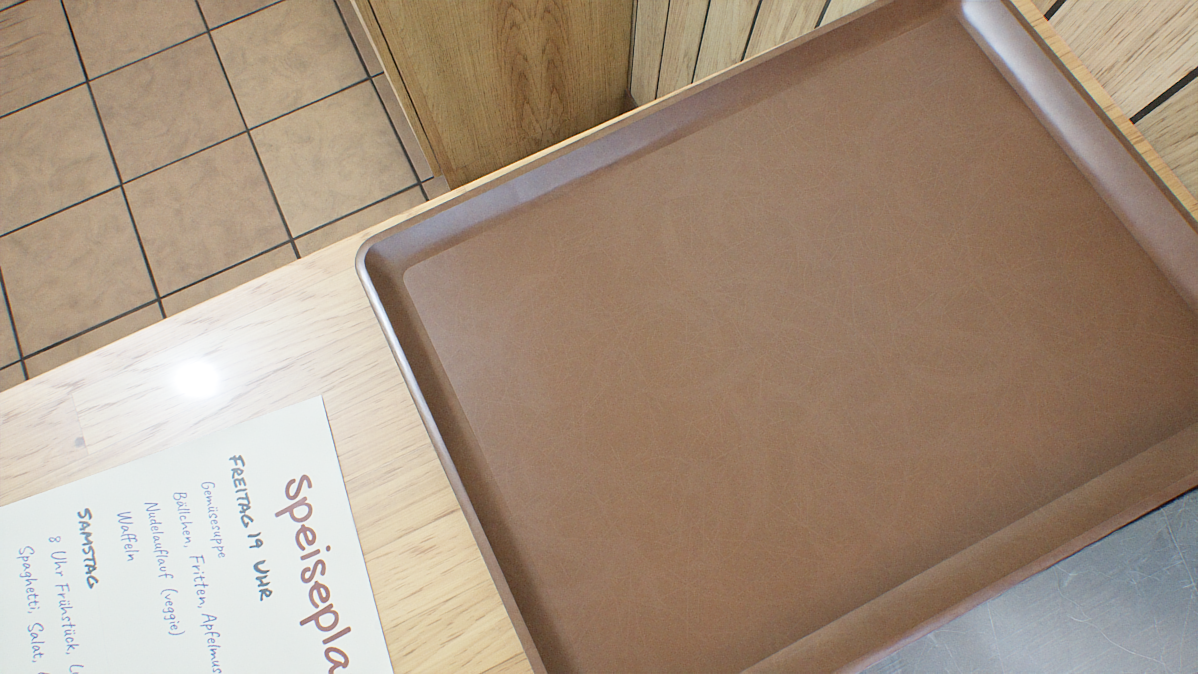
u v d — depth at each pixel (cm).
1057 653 34.8
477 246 39.8
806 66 41.6
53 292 144.2
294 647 36.4
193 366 40.9
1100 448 35.3
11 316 143.3
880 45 42.2
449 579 37.1
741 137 40.9
